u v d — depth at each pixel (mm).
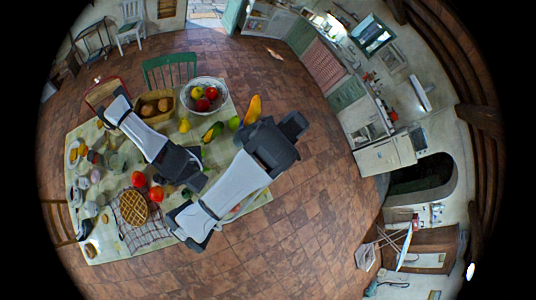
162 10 1023
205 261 1020
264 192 721
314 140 2078
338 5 1558
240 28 2155
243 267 1149
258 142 200
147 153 207
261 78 2019
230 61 1877
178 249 950
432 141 1324
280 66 2333
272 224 1439
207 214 192
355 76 1863
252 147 199
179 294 734
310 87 2501
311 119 2197
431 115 1230
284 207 1562
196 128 663
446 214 1044
